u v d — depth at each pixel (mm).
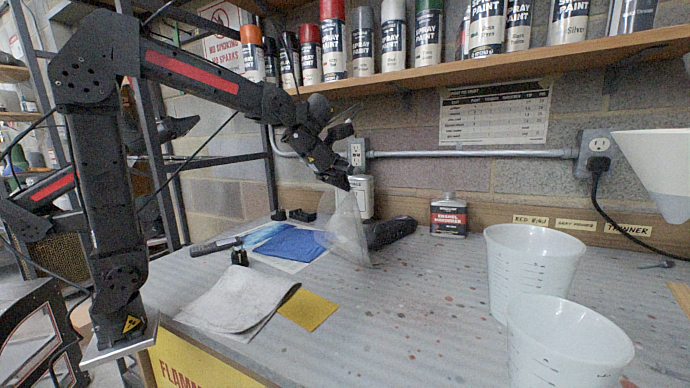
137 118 2882
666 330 372
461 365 335
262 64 813
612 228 601
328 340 386
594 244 624
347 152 874
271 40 881
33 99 2251
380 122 829
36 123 351
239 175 1203
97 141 337
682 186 305
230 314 444
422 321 414
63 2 1609
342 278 548
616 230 598
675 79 521
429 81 631
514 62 481
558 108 616
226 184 1261
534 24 603
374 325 411
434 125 758
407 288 502
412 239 721
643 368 318
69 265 2087
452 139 739
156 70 360
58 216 682
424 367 335
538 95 627
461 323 406
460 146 732
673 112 535
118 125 352
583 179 623
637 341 356
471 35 524
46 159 2426
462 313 427
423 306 449
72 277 2102
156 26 1247
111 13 314
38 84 971
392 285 514
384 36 687
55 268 2016
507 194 709
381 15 690
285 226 876
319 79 833
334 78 672
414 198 810
